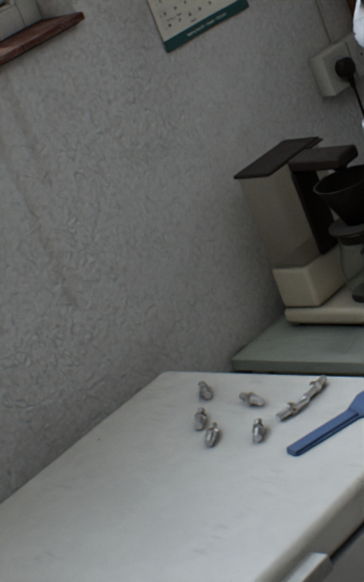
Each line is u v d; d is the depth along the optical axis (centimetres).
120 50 276.9
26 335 256.6
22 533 225.4
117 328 271.9
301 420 230.6
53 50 265.2
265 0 306.7
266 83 305.4
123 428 248.8
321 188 284.3
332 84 314.3
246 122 300.4
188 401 250.4
